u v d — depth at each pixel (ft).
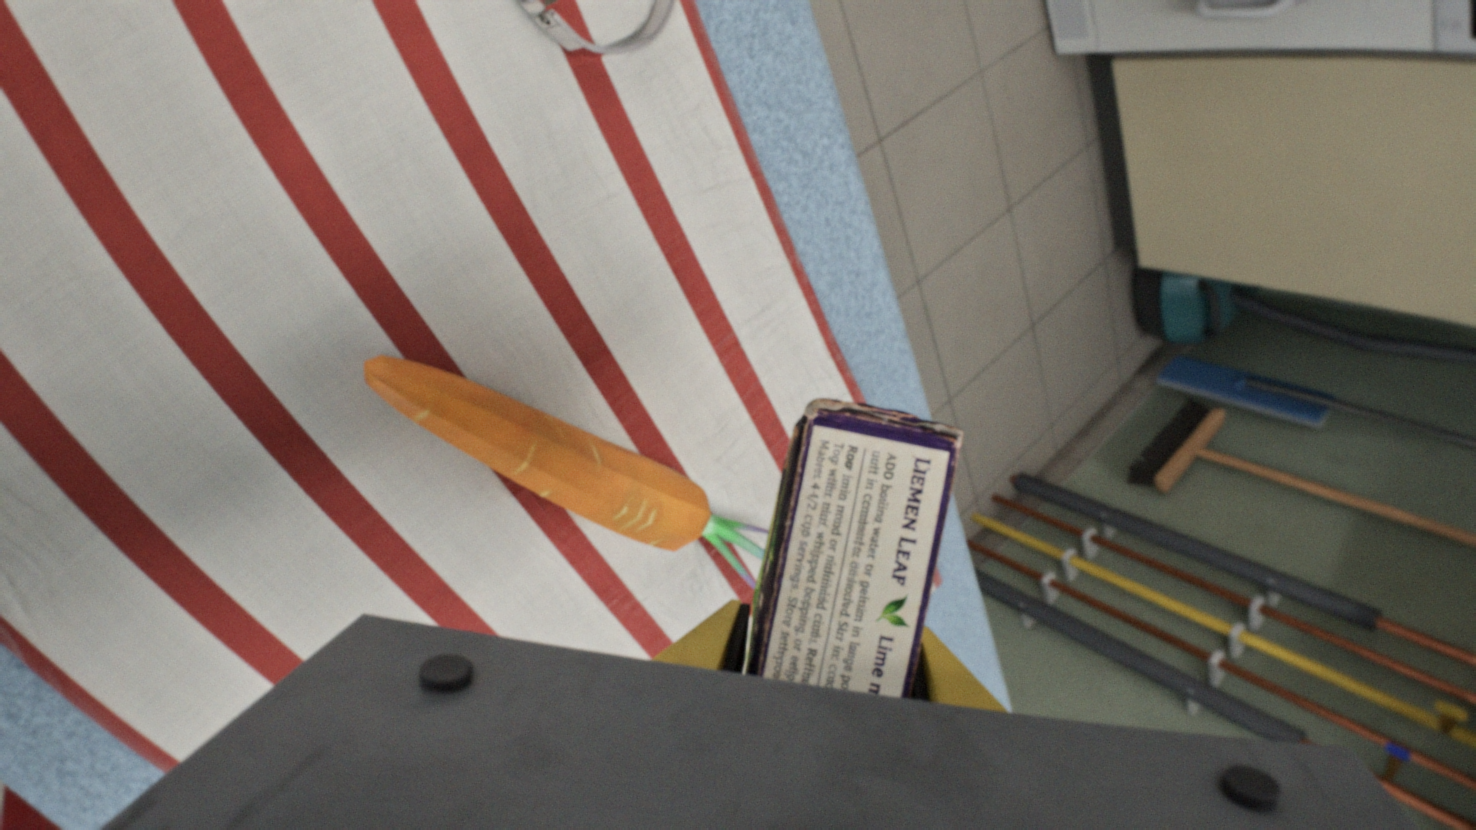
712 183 1.018
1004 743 0.300
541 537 1.018
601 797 0.259
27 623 0.724
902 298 5.459
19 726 0.742
